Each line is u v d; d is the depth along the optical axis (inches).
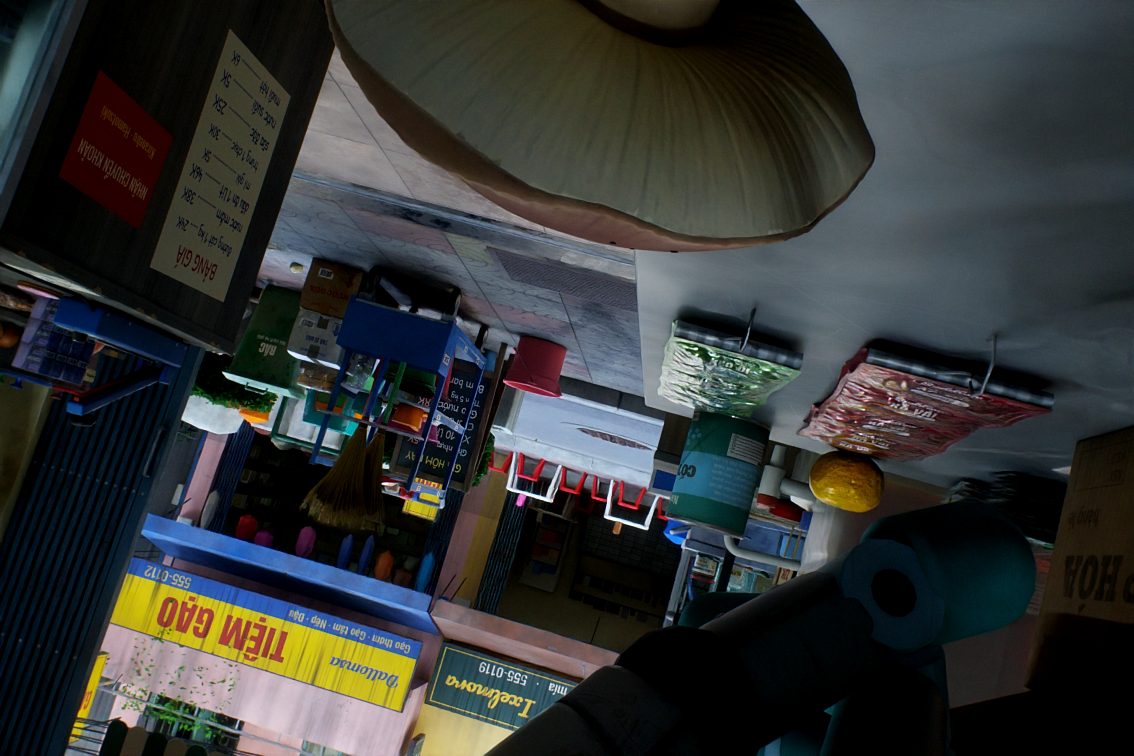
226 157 77.48
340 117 120.22
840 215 17.23
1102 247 15.60
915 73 12.22
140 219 68.81
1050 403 23.11
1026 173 13.93
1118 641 22.94
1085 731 22.07
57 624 141.65
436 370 192.55
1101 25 10.35
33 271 64.01
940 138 13.63
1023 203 14.86
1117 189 13.66
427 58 7.63
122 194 66.14
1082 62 11.07
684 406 43.09
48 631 141.98
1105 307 18.03
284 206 172.35
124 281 68.96
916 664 8.37
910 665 8.37
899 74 12.34
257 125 80.78
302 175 149.65
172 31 66.75
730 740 6.80
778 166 8.07
